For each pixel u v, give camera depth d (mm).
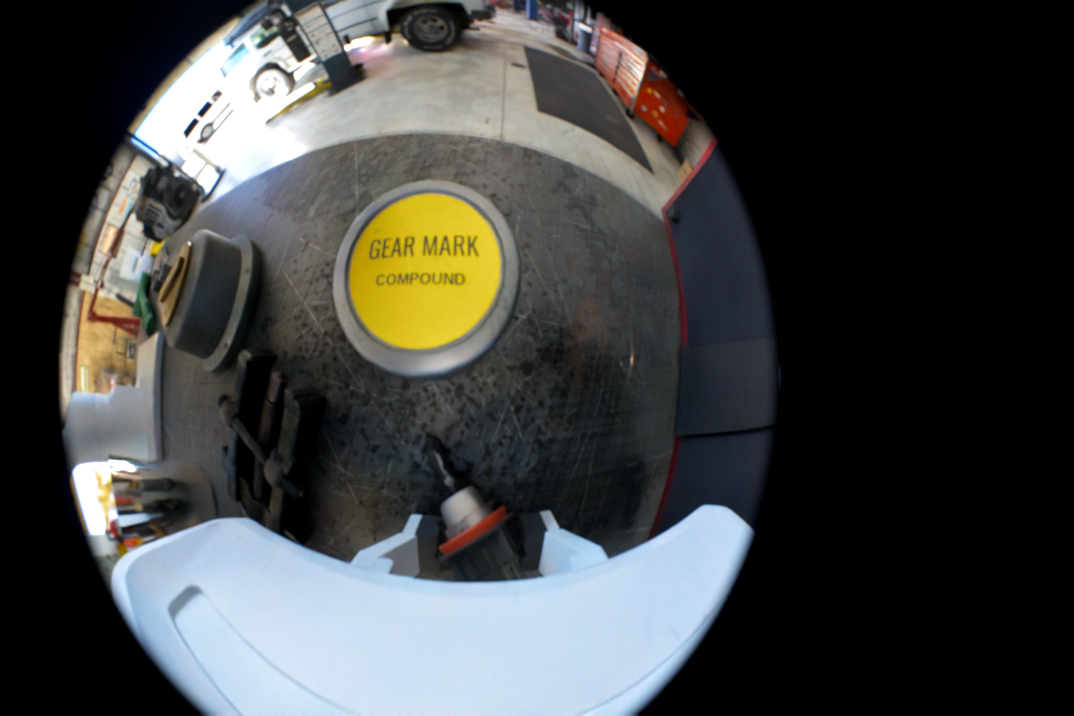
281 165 146
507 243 67
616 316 87
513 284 66
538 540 68
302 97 1415
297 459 91
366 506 107
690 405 60
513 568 90
